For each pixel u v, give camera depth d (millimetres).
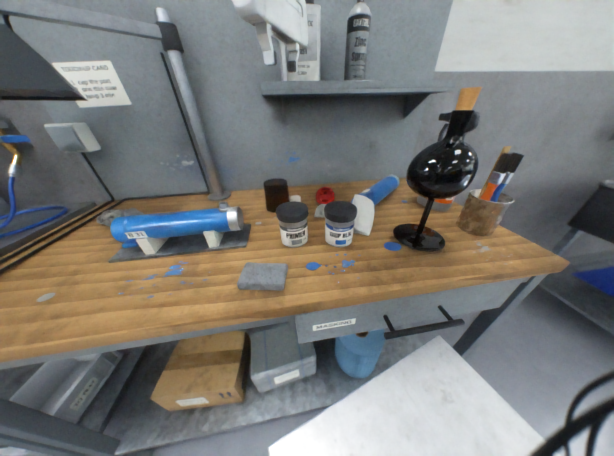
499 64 684
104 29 403
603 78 772
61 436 484
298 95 553
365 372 727
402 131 747
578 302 1031
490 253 405
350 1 530
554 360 980
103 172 659
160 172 688
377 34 577
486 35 632
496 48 656
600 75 764
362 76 549
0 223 576
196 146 661
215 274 373
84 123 572
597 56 723
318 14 468
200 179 723
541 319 1168
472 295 396
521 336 1085
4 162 610
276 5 282
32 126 574
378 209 593
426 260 392
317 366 801
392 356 826
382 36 581
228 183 748
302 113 658
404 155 802
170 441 629
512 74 709
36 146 601
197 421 667
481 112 768
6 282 368
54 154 619
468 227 464
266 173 751
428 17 574
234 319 305
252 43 544
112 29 406
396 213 568
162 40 462
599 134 916
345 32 563
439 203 559
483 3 586
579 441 745
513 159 394
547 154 931
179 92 576
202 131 586
